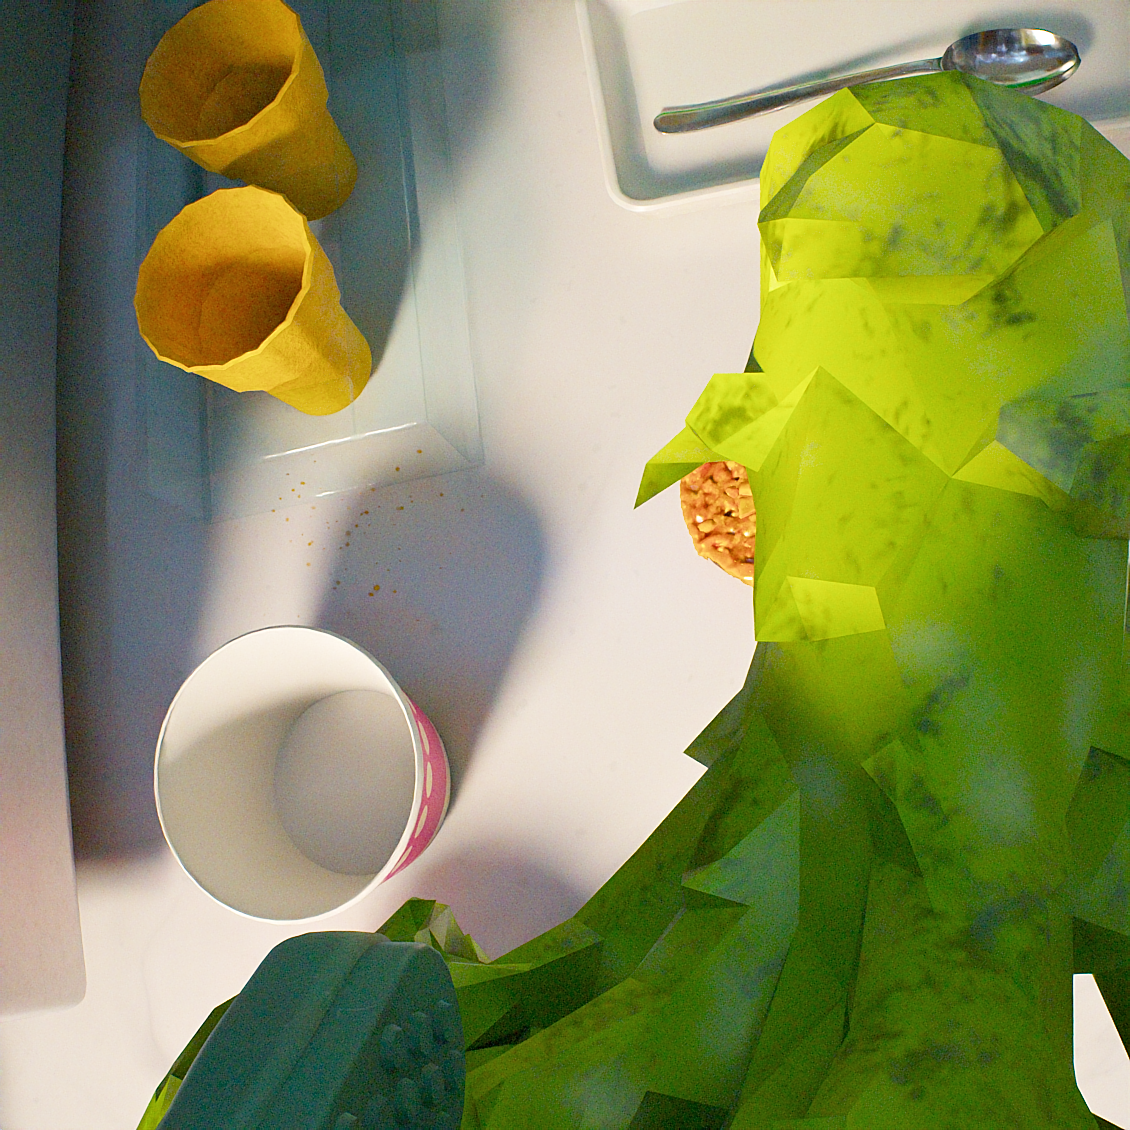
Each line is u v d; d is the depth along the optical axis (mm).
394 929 138
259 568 389
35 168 378
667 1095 115
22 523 349
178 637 390
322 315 330
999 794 105
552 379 380
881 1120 86
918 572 114
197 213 328
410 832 305
